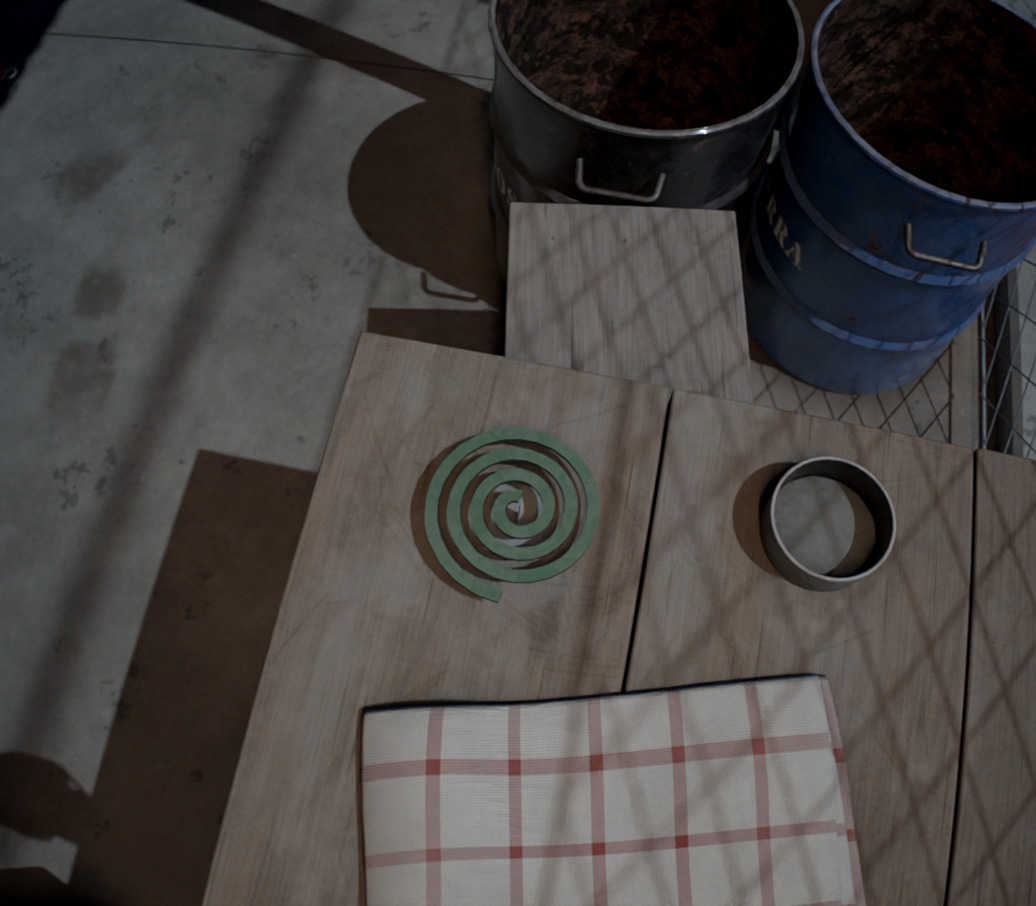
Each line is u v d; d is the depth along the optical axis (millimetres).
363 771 562
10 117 1736
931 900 540
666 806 556
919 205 1066
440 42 1793
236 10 1836
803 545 626
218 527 1417
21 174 1679
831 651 602
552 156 1158
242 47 1793
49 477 1446
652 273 1050
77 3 1859
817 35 1119
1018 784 566
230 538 1410
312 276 1585
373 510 639
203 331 1545
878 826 559
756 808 552
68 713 1306
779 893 533
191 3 1847
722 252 1062
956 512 638
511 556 602
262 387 1506
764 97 1286
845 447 657
